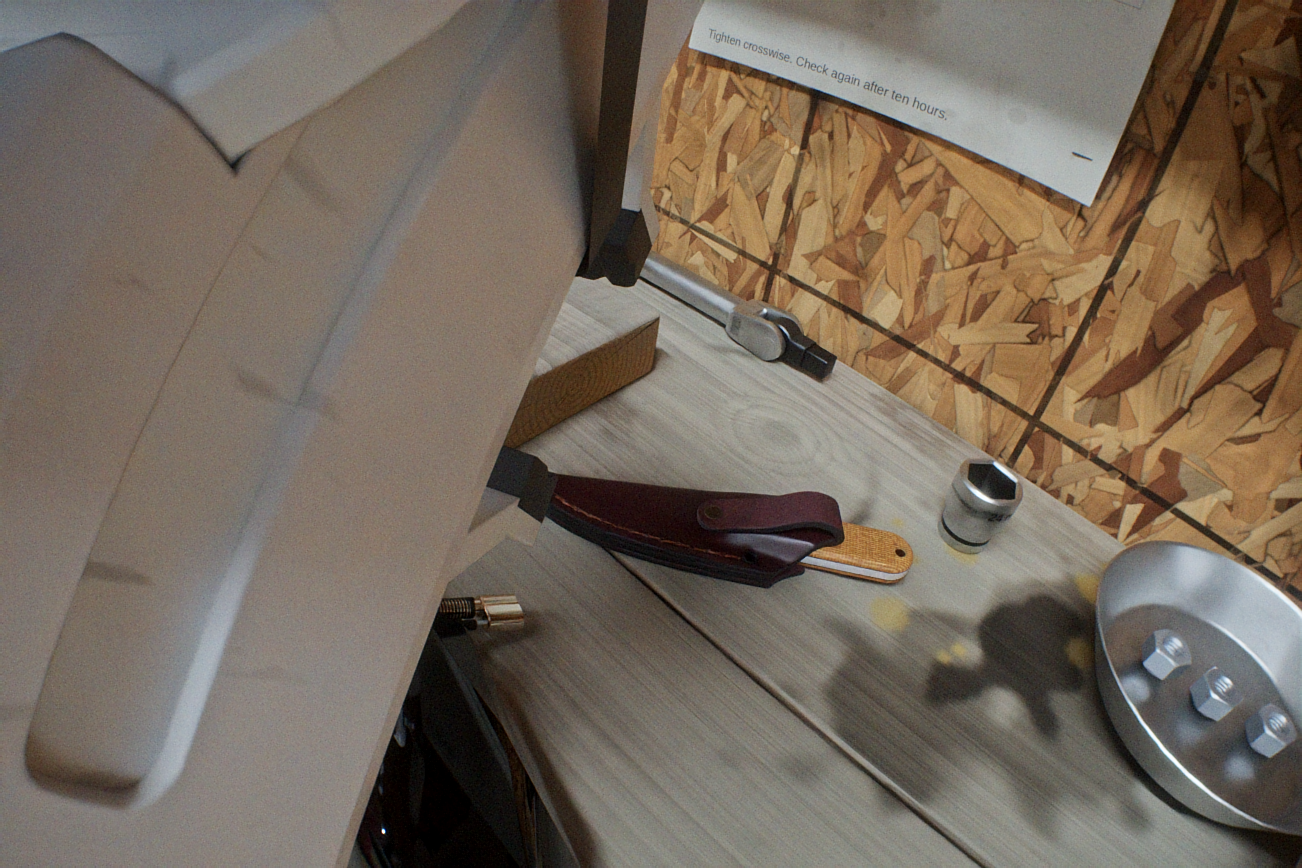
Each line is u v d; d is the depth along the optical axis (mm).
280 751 63
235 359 50
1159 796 248
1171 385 336
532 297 88
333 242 57
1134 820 239
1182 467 346
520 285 85
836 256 455
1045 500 383
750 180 477
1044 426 398
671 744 246
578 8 76
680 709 257
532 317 90
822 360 421
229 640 53
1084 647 305
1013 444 417
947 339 423
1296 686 273
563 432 364
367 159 57
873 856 222
